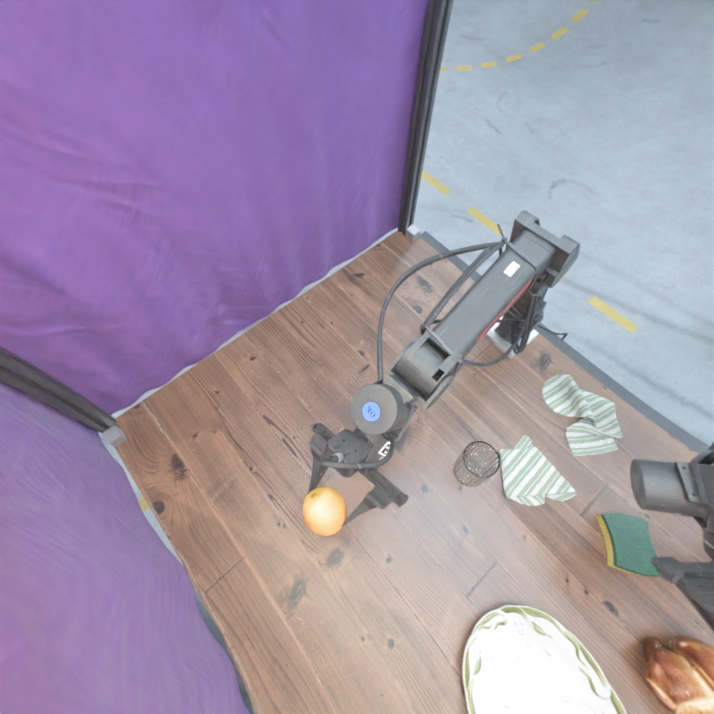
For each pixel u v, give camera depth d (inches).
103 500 26.96
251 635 28.46
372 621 28.77
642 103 100.24
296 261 38.05
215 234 29.61
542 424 35.22
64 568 18.36
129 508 30.07
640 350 71.54
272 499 32.45
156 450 34.27
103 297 27.06
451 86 106.44
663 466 22.03
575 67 107.52
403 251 44.06
